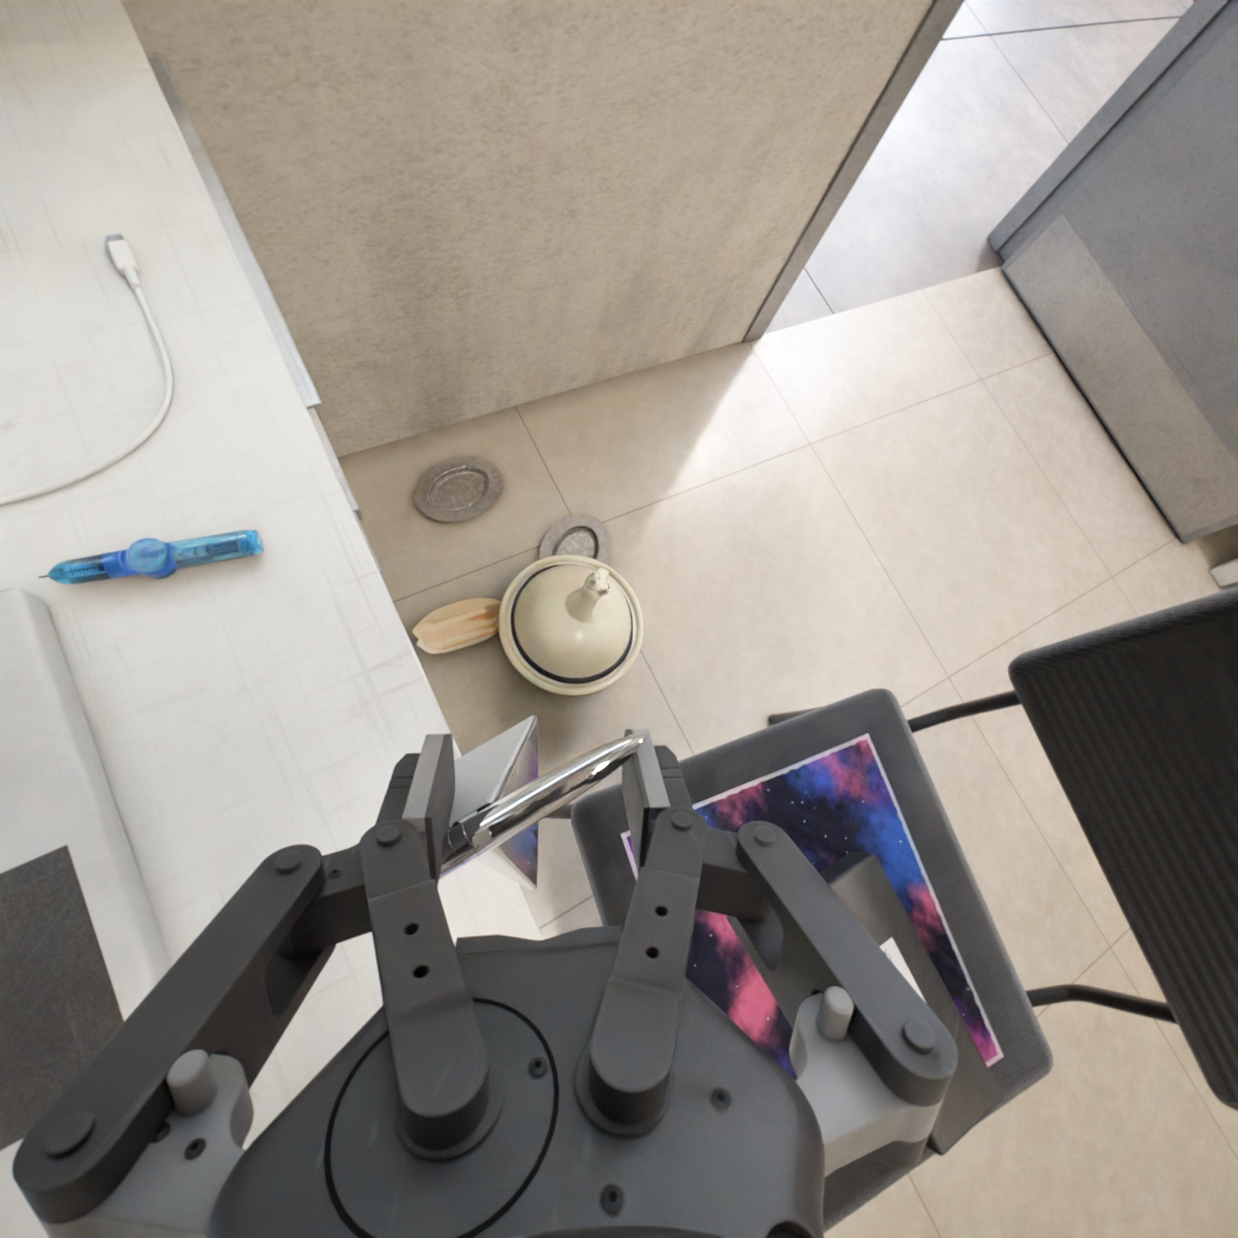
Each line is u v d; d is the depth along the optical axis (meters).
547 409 1.302
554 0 0.650
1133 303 1.559
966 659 1.377
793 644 1.281
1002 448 1.600
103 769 0.309
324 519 0.371
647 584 1.240
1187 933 0.540
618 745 0.169
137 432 0.360
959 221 1.836
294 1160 0.084
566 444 1.288
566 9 0.662
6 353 0.355
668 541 1.280
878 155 1.834
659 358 1.386
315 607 0.355
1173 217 1.440
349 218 0.755
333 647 0.352
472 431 1.245
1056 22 2.323
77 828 0.280
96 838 0.281
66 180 0.395
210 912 0.302
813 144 1.012
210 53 0.560
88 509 0.342
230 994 0.104
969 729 1.325
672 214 1.003
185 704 0.325
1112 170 1.507
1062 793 1.335
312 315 0.854
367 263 0.822
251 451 0.373
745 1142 0.089
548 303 1.055
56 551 0.332
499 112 0.725
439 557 1.153
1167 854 0.540
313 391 0.438
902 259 1.723
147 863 0.302
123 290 0.383
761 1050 0.102
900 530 1.438
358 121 0.664
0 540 0.327
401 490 1.172
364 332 0.924
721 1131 0.090
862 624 1.337
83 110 0.412
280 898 0.121
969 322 1.714
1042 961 1.210
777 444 1.424
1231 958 0.517
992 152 1.980
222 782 0.319
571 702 1.134
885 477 1.474
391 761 0.342
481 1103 0.087
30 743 0.285
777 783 0.698
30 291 0.369
